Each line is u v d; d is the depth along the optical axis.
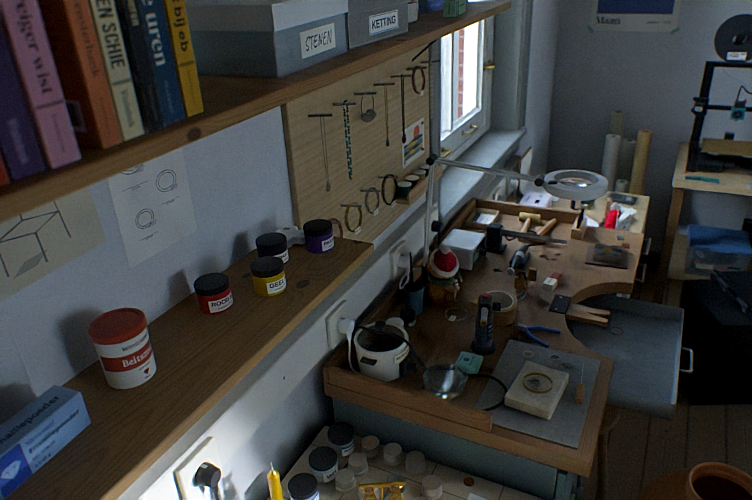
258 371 1.163
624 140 3.223
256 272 0.949
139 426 0.717
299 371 1.272
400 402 1.316
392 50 0.966
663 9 3.000
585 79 3.307
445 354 1.474
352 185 1.397
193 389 0.773
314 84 0.780
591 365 1.405
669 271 2.983
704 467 1.678
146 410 0.742
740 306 2.393
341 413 1.421
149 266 0.897
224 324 0.902
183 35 0.596
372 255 1.568
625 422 2.497
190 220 0.957
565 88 3.374
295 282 1.005
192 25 0.788
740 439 2.388
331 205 1.324
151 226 0.886
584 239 1.986
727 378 2.466
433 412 1.284
